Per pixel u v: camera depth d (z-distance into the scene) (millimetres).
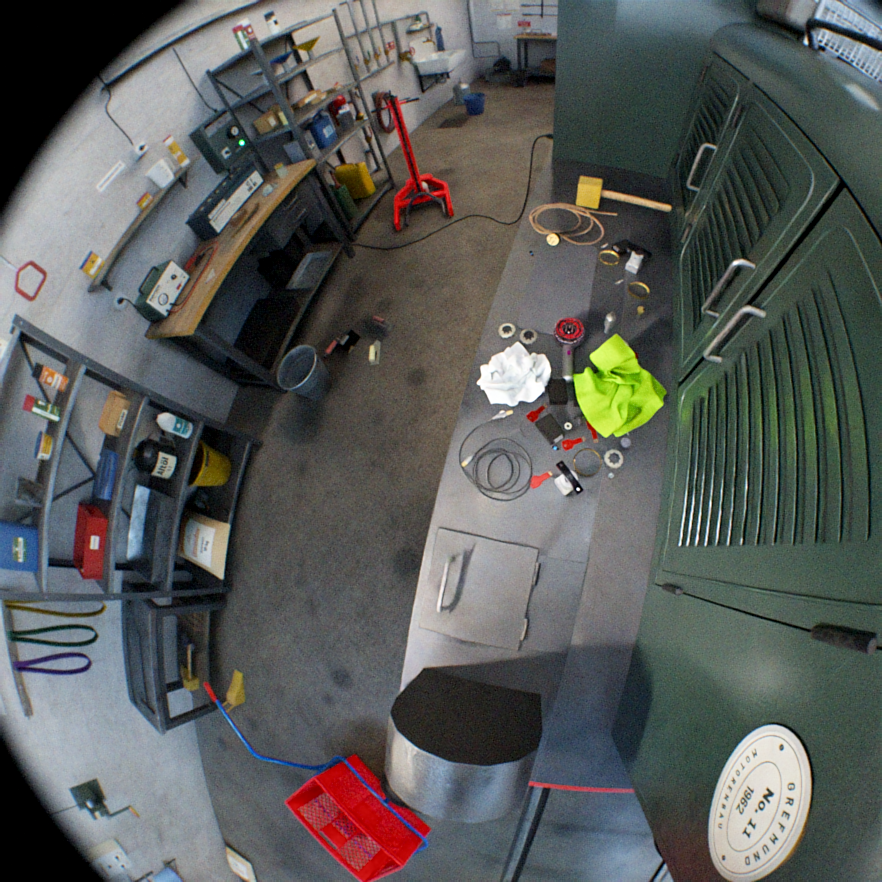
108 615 813
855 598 189
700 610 460
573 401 816
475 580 727
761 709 253
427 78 2107
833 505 239
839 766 127
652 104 705
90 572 608
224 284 1070
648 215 969
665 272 907
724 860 163
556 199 983
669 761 377
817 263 264
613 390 780
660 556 689
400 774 387
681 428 708
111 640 793
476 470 784
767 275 385
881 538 176
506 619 709
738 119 373
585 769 633
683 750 357
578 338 807
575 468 776
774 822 147
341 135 1418
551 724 662
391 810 1038
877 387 194
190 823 765
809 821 117
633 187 1009
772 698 245
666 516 706
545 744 651
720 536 458
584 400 785
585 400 784
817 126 179
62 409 438
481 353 846
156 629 951
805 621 242
